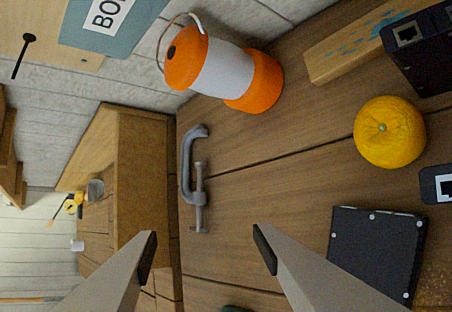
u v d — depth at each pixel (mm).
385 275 207
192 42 273
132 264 79
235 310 366
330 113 296
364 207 254
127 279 70
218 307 418
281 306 320
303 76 330
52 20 272
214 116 476
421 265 200
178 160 563
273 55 375
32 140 713
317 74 290
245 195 395
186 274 513
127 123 556
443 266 184
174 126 632
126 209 517
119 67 421
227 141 440
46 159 932
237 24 345
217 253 433
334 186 285
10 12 237
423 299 192
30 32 281
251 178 389
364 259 226
